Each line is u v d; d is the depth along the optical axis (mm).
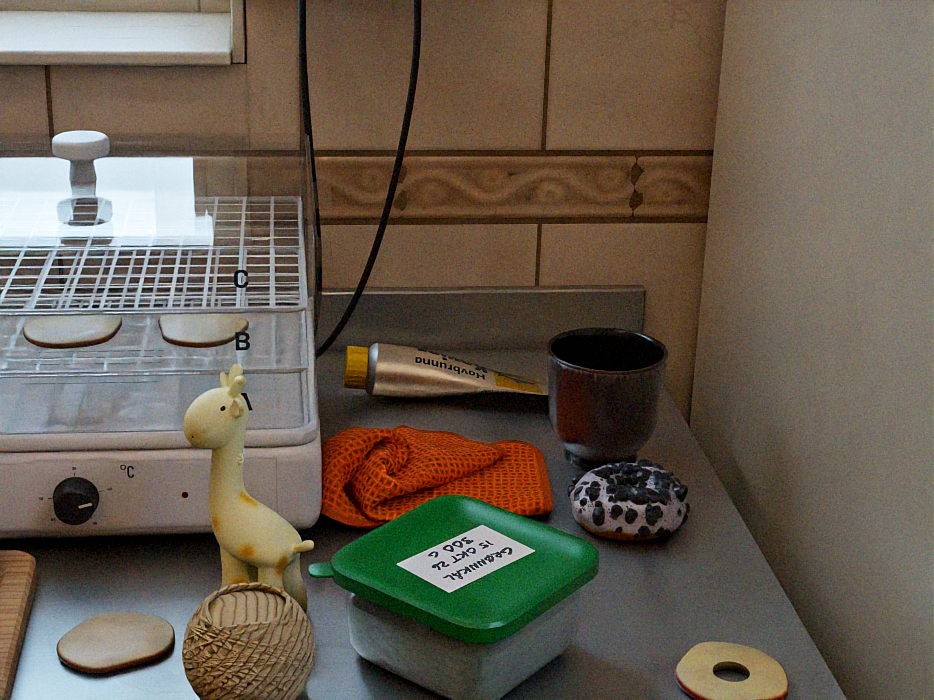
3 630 935
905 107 940
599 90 1363
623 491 1090
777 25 1179
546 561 936
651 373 1154
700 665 943
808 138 1114
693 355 1466
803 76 1122
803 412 1133
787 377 1168
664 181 1402
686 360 1467
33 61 1284
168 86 1321
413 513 982
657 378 1162
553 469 1198
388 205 1306
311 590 1023
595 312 1421
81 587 1018
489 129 1365
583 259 1419
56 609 992
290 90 1334
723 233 1332
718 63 1366
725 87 1319
